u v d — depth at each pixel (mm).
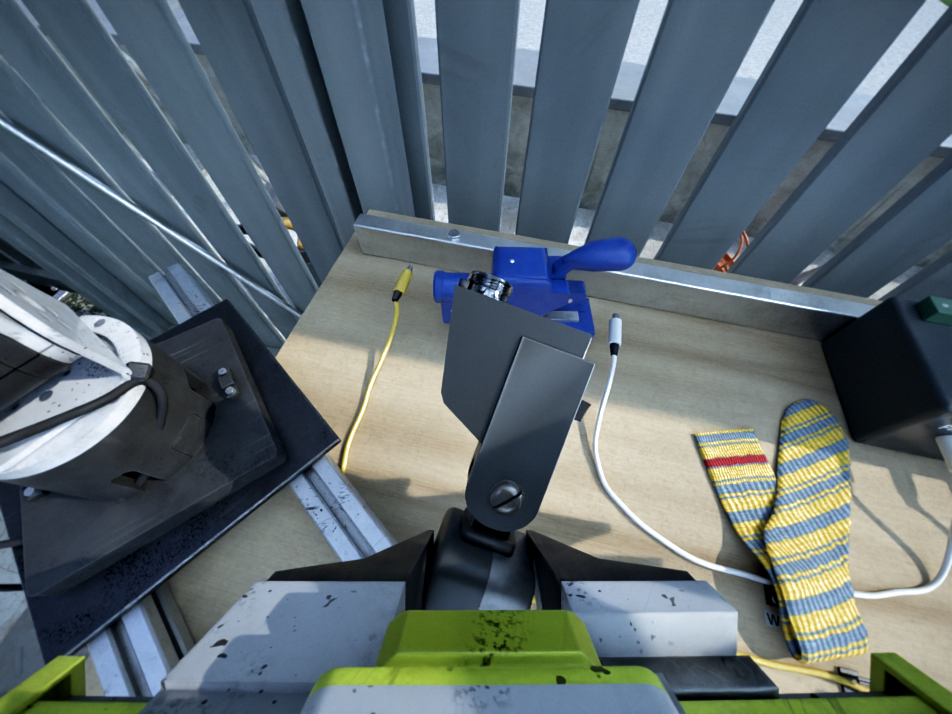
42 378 150
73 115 567
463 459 290
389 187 481
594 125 443
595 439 294
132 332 205
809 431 307
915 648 232
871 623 239
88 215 786
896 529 270
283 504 269
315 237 678
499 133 477
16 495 233
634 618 78
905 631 237
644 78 394
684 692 70
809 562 246
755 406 322
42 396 178
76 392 179
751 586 248
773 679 222
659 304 371
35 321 137
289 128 502
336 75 378
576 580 93
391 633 60
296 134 509
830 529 266
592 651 57
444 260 390
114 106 536
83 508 217
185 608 234
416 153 527
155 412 202
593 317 371
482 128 476
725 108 1292
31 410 173
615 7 351
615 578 94
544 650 54
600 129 446
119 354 197
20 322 139
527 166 506
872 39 328
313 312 365
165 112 1820
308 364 333
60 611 202
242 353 295
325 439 259
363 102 395
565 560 107
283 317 976
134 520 214
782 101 381
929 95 350
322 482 250
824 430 307
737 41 351
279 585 86
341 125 423
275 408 270
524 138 1531
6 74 533
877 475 292
